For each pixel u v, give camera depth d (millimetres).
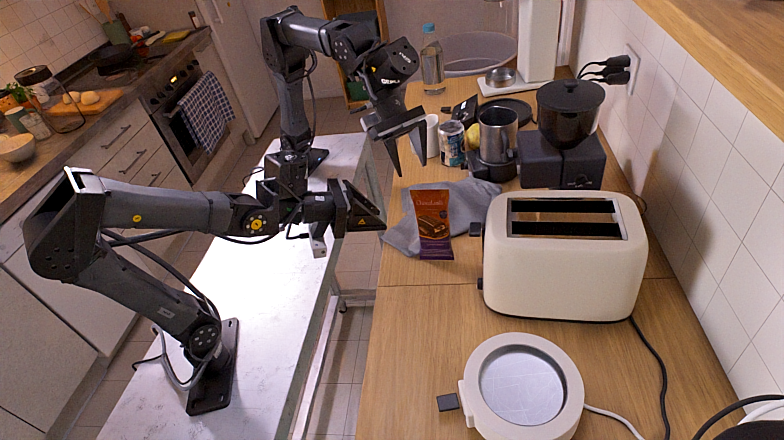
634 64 948
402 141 1353
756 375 607
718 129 663
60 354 1701
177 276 726
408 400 733
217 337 739
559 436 590
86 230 527
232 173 3104
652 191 912
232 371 787
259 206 692
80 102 2033
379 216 1569
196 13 2745
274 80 3747
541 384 666
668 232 850
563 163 847
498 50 2463
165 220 603
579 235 735
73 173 555
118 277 594
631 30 974
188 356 763
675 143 801
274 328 852
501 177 1108
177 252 2511
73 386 1748
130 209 565
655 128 881
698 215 735
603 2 1148
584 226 720
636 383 693
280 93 1045
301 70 998
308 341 845
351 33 758
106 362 1995
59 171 1740
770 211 560
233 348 820
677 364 705
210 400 746
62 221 506
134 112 2157
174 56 2423
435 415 707
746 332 623
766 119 281
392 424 707
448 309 857
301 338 824
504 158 1032
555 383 664
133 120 2148
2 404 1484
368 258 2251
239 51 3124
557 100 788
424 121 797
